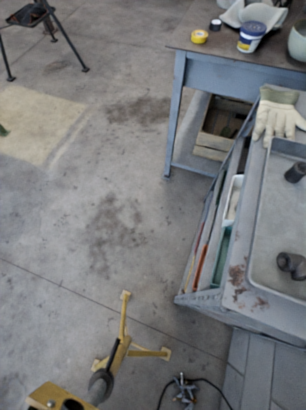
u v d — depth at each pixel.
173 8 2.758
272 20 0.672
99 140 1.685
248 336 0.890
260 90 0.633
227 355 1.013
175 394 0.950
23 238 1.310
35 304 1.133
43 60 2.239
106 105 1.882
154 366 0.998
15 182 1.508
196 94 1.626
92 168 1.555
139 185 1.477
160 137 1.688
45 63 2.212
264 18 0.688
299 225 0.442
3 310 1.122
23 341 1.055
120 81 2.043
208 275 0.625
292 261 0.368
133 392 0.955
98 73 2.111
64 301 1.138
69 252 1.263
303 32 0.670
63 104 1.898
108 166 1.561
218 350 1.023
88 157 1.605
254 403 0.703
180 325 1.075
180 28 0.765
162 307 1.115
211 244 0.669
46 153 1.631
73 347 1.040
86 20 2.645
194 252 1.080
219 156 1.276
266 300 0.378
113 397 0.949
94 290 1.161
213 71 0.804
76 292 1.158
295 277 0.369
